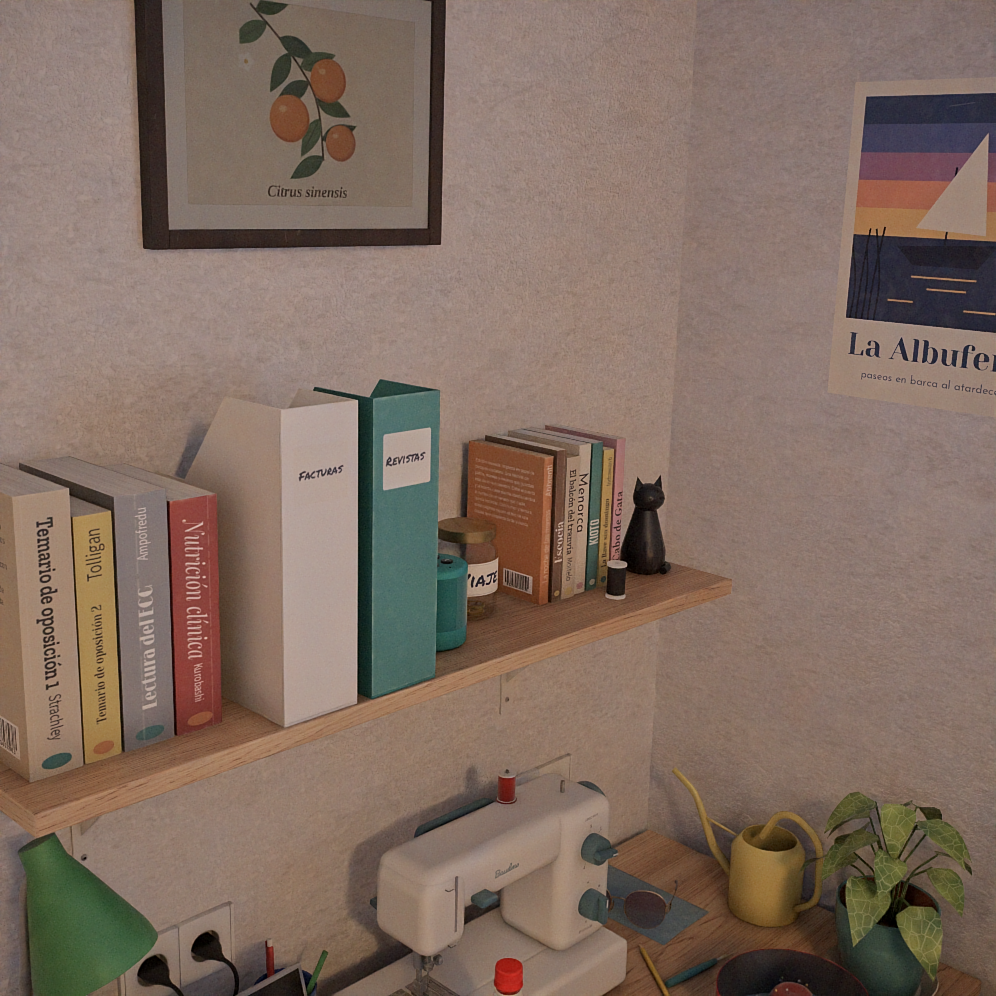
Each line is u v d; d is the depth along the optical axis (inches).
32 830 41.68
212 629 47.76
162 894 58.37
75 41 48.11
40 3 46.91
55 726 43.88
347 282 59.43
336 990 67.66
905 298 67.55
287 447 46.19
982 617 67.23
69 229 49.31
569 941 65.67
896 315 68.04
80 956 45.47
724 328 75.80
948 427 66.97
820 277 70.88
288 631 47.81
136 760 45.50
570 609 63.13
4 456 49.14
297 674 48.52
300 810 63.46
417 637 52.73
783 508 74.80
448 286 64.02
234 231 53.67
